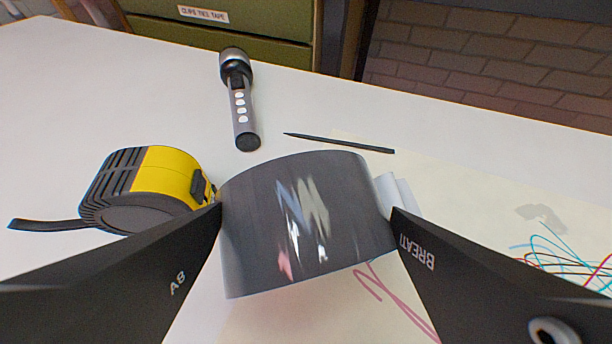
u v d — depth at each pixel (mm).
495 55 863
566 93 873
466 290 57
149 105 326
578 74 818
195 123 302
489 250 60
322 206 81
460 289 59
